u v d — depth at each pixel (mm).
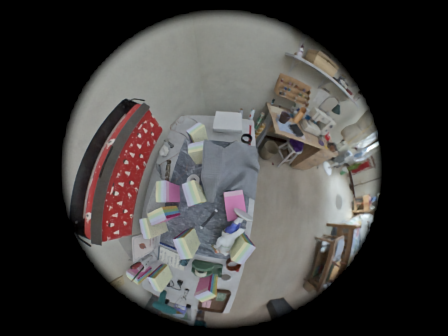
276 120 778
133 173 220
